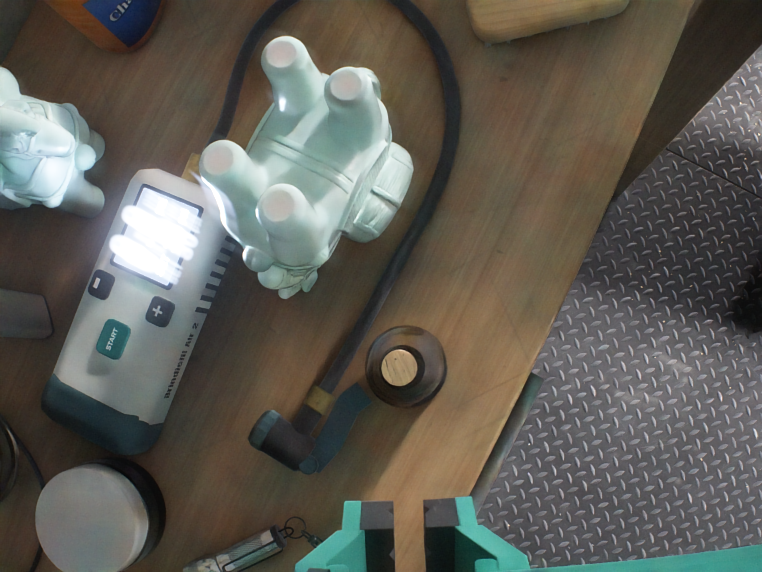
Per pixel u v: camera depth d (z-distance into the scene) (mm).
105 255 398
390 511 209
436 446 408
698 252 1216
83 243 446
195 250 391
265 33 444
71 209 414
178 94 447
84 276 444
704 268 1212
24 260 450
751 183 1214
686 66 702
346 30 438
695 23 619
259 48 443
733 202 1215
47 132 349
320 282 425
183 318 394
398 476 409
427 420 410
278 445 397
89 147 393
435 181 414
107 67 456
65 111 386
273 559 413
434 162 423
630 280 1226
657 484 1188
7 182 373
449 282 416
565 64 419
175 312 391
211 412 426
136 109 450
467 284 414
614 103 413
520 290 410
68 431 436
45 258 448
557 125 416
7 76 367
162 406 405
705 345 1200
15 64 465
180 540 421
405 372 313
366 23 436
